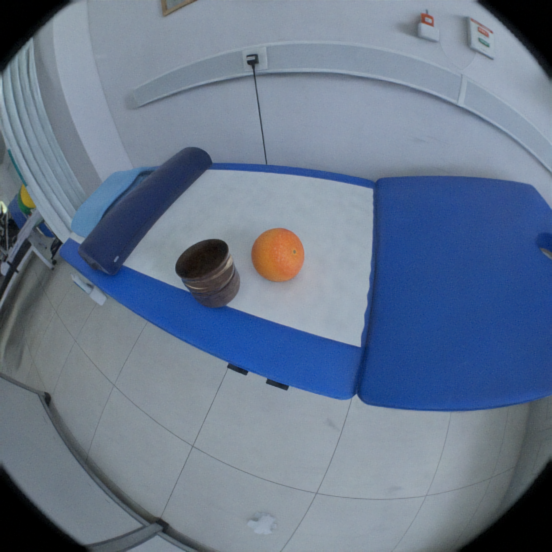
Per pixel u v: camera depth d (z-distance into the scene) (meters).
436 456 0.482
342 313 0.350
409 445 0.569
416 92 0.377
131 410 0.752
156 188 0.559
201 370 0.901
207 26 0.352
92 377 0.842
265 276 0.358
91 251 0.397
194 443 0.677
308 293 0.380
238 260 0.442
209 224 0.525
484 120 0.297
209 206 0.576
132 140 0.907
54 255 1.538
